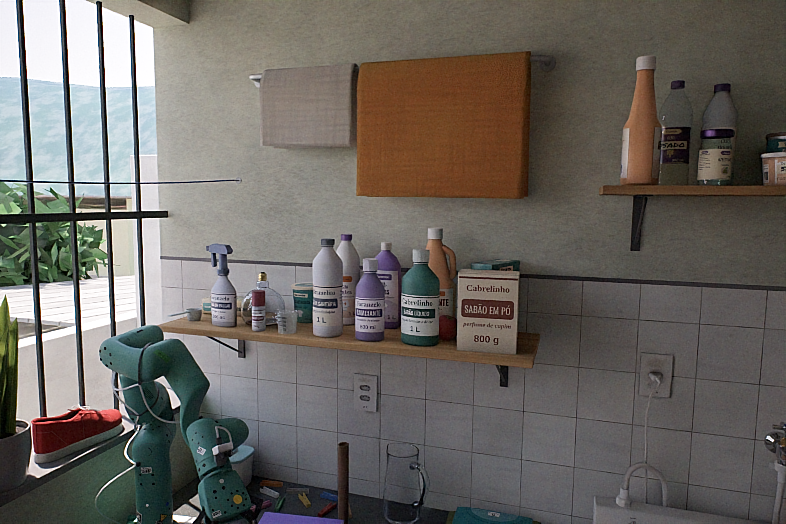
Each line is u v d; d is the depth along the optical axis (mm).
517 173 1521
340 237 1813
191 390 1425
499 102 1517
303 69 1700
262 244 1904
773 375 1475
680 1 1455
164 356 1416
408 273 1492
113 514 1679
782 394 1473
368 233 1783
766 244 1450
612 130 1535
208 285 1987
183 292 2023
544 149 1594
